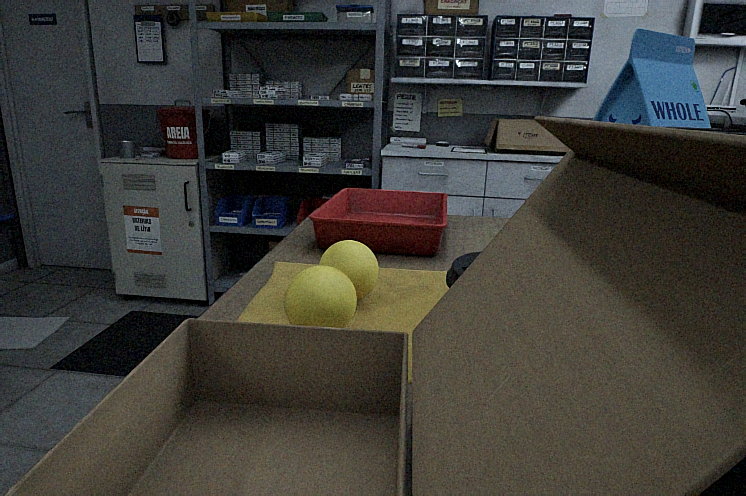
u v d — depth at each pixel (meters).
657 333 0.126
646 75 0.345
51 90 2.915
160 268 2.632
